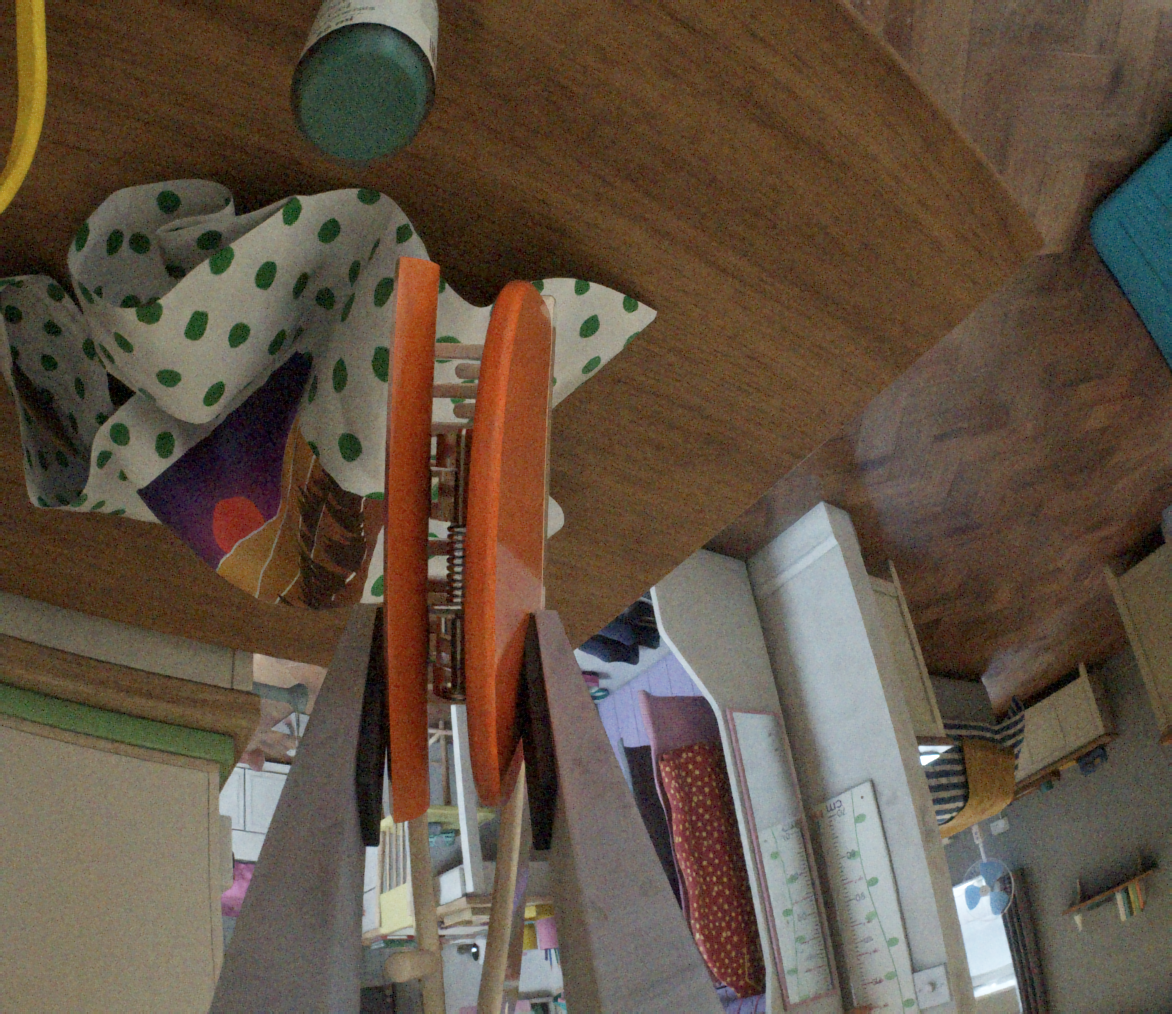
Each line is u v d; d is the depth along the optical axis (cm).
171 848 46.2
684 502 45.9
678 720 185.7
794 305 34.4
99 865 41.7
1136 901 341.6
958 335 150.0
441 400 25.2
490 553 7.6
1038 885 416.7
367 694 9.2
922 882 147.2
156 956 41.2
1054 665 381.7
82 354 27.5
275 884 6.2
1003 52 95.1
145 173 22.6
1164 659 244.0
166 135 21.7
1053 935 395.2
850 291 34.1
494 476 7.6
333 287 28.7
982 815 312.7
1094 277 138.8
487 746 8.0
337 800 7.4
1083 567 271.5
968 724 316.9
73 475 32.1
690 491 45.1
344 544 28.0
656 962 6.2
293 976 5.4
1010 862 439.7
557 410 37.7
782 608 199.8
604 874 7.1
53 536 37.4
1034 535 236.3
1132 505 235.2
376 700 9.1
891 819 158.3
